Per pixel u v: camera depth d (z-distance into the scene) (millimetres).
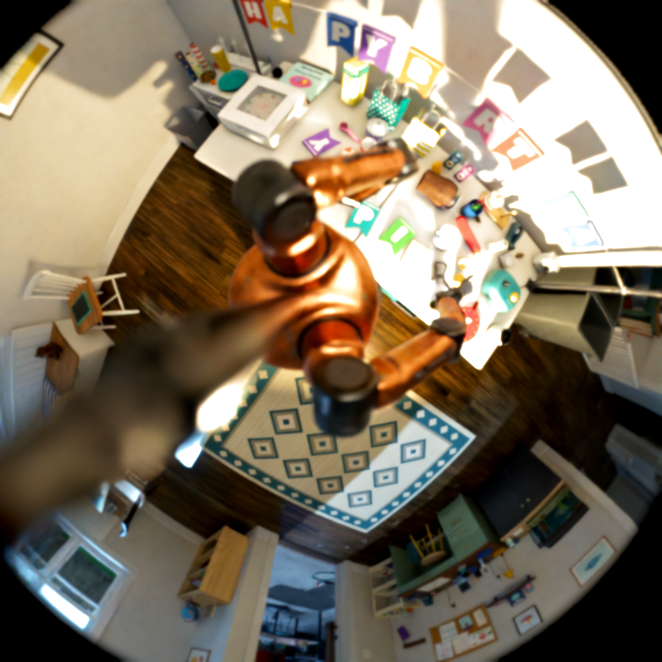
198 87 973
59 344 1458
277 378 1857
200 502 2137
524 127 493
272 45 787
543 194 666
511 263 881
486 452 1874
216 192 1689
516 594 693
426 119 744
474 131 687
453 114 683
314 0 433
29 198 759
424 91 486
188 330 93
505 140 444
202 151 954
